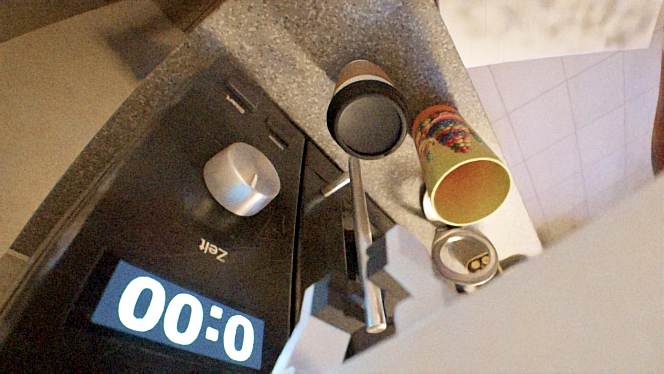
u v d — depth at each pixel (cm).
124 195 10.8
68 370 6.8
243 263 15.5
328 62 27.7
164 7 76.9
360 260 20.4
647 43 47.9
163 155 13.6
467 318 5.3
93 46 51.6
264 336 14.3
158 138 13.7
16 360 5.8
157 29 72.5
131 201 11.0
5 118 33.0
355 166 27.7
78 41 48.6
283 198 22.0
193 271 12.4
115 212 10.2
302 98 29.3
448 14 37.5
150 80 23.4
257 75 26.4
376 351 6.1
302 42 25.7
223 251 14.5
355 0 24.6
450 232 47.7
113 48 56.4
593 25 43.4
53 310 7.1
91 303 8.1
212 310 12.3
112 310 8.6
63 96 42.5
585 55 131.5
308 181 26.8
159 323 9.9
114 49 56.5
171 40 76.4
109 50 55.2
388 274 9.3
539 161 171.6
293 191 23.7
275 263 17.8
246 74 26.0
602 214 5.0
